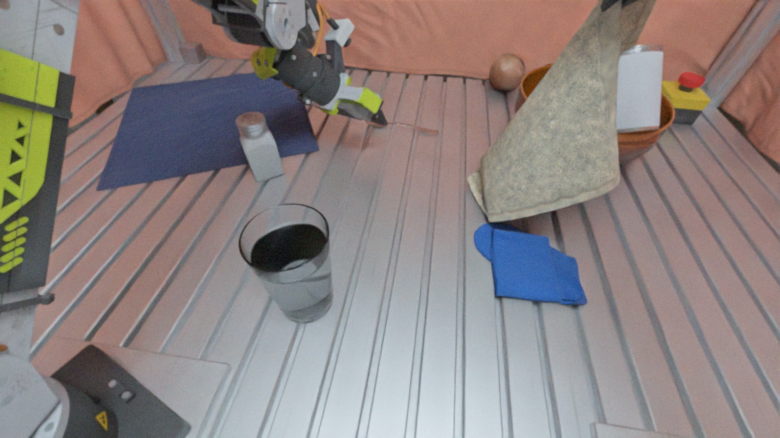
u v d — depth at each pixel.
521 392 0.337
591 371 0.356
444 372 0.349
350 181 0.557
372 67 0.809
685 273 0.435
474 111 0.691
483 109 0.698
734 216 0.507
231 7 0.367
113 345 0.352
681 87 0.647
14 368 0.206
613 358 0.361
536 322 0.400
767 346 0.373
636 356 0.363
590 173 0.370
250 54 0.831
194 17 0.789
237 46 0.818
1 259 0.190
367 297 0.405
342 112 0.602
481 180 0.496
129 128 0.628
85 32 0.630
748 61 0.648
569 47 0.340
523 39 0.725
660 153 0.606
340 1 0.722
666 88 0.657
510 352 0.364
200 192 0.528
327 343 0.367
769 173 0.573
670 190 0.541
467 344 0.369
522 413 0.325
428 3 0.692
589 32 0.322
